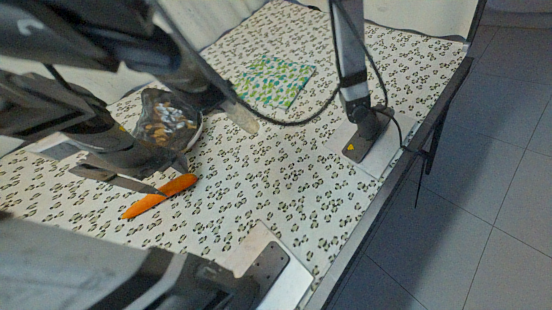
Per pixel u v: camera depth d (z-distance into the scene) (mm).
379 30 774
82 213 590
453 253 1108
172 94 639
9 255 212
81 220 580
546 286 990
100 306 247
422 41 691
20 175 693
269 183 532
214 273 318
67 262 229
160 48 247
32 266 217
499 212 1165
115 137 415
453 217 1195
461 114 1539
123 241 527
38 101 335
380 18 771
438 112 540
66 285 229
